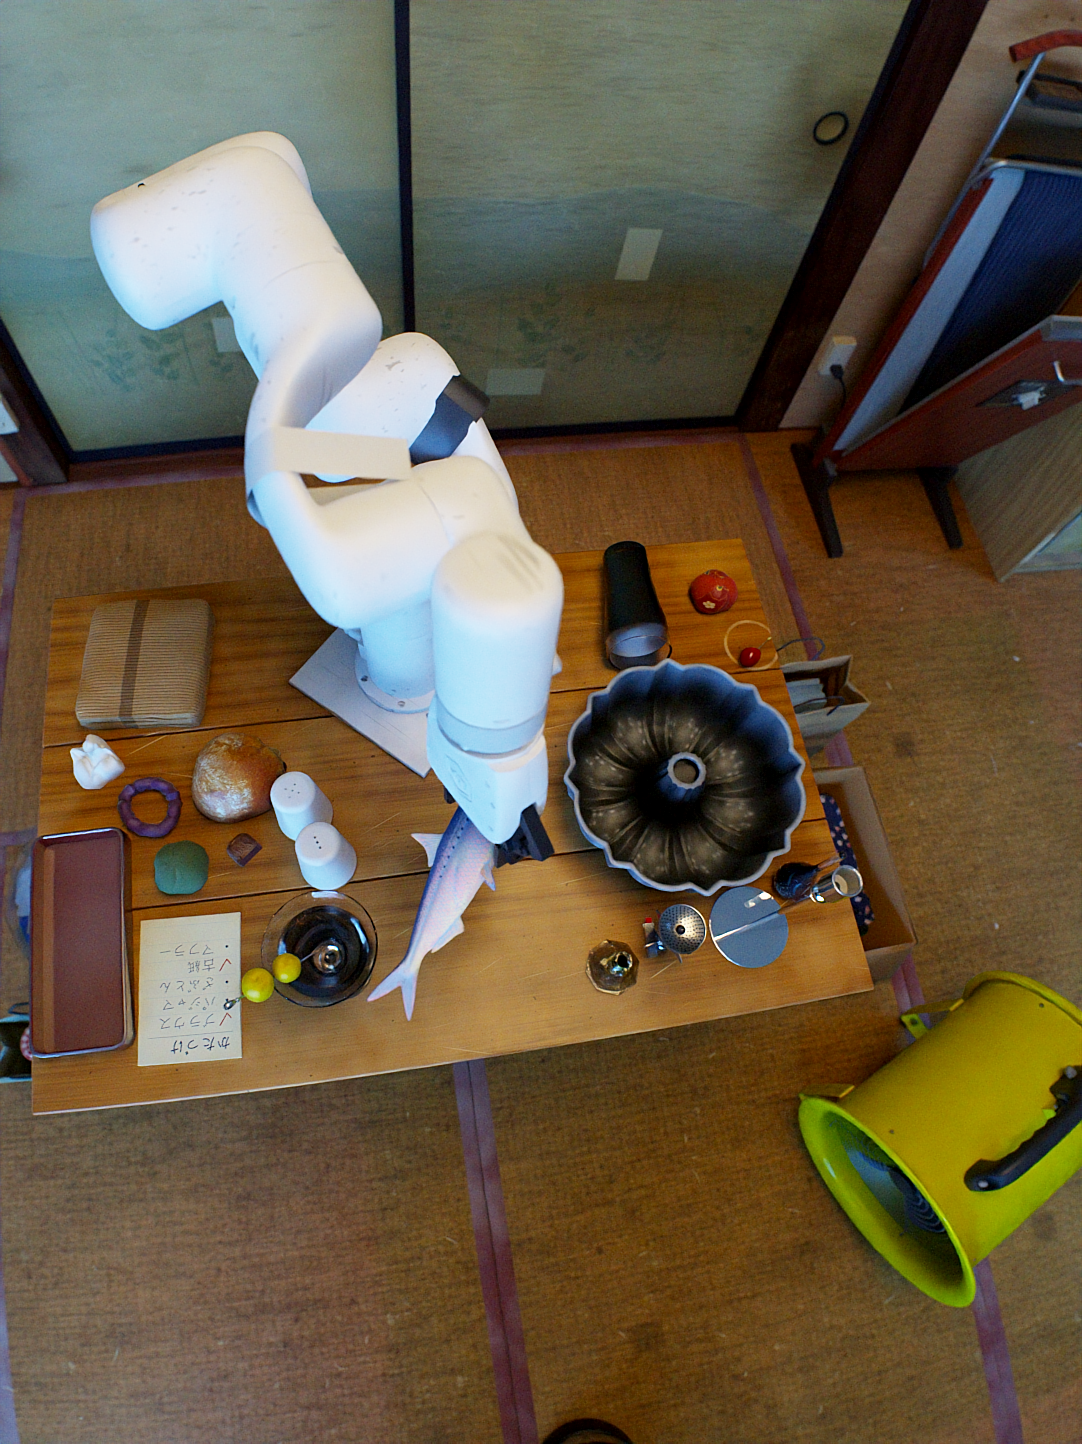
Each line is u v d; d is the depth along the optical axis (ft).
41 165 4.119
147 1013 2.711
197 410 6.035
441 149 4.384
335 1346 4.221
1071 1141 3.767
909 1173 3.578
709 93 4.266
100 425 5.988
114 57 3.687
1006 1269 4.603
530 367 6.029
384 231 4.935
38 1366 4.010
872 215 5.056
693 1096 4.900
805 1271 4.549
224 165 1.617
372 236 4.954
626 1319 4.392
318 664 3.242
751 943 2.969
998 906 5.514
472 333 5.655
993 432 5.680
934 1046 4.219
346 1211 4.501
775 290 5.658
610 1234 4.566
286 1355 4.180
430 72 3.972
